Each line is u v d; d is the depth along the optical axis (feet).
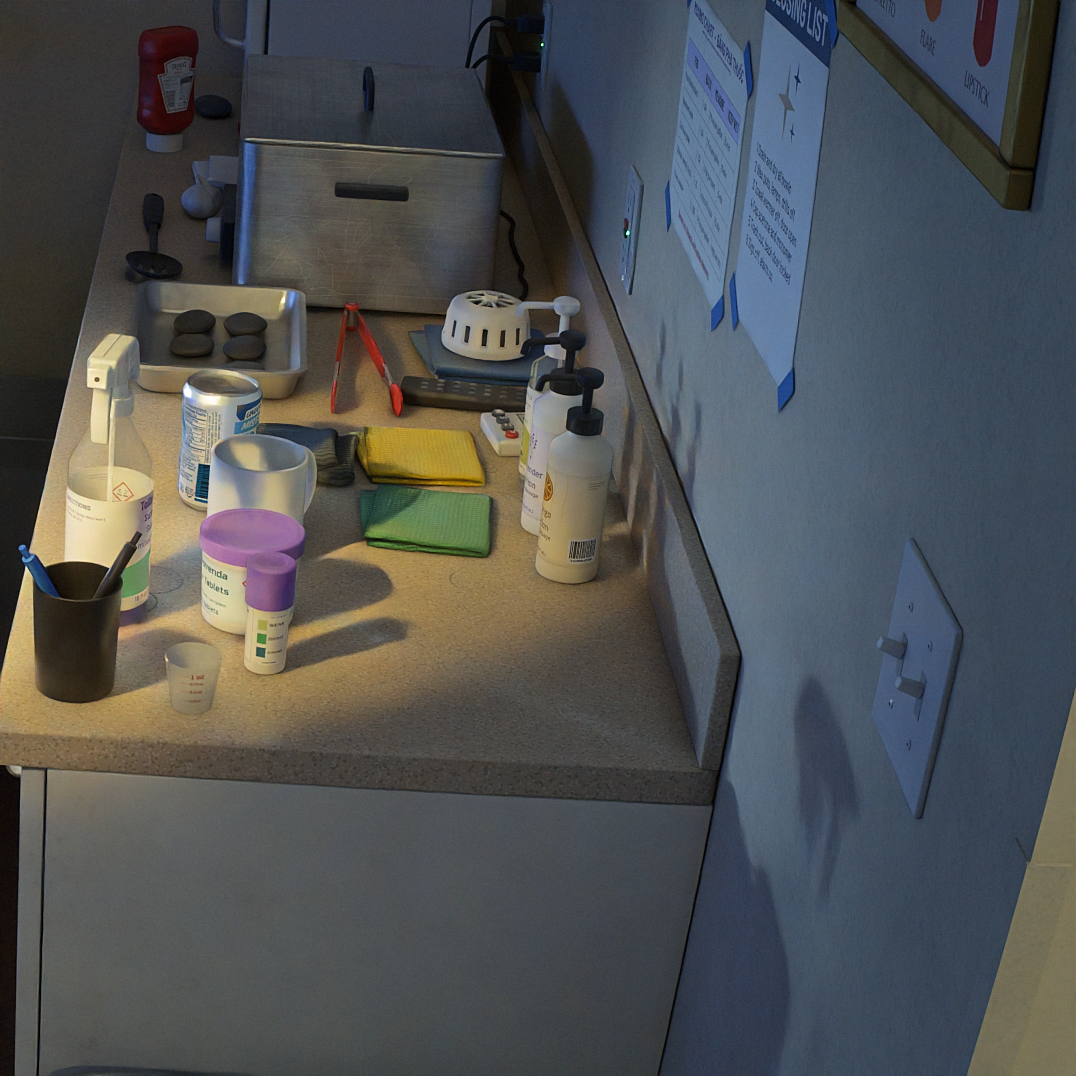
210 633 6.232
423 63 10.014
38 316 12.441
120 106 11.917
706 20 6.279
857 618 4.480
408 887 5.846
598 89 8.282
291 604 5.961
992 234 3.720
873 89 4.513
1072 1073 3.516
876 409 4.425
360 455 7.284
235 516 6.297
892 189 4.359
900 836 4.061
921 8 4.070
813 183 5.002
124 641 6.177
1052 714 3.308
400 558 6.677
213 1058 6.124
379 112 8.651
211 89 11.384
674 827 5.714
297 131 8.361
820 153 4.953
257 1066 6.124
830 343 4.815
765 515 5.353
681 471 6.423
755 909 5.149
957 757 3.764
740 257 5.754
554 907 5.840
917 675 3.991
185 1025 6.083
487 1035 6.026
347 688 5.979
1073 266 3.313
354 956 5.948
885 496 4.329
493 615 6.369
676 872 5.769
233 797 5.773
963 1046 3.556
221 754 5.723
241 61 11.764
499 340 7.945
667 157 6.850
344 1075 6.116
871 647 4.362
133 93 11.882
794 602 5.015
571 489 6.428
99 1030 6.112
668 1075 5.932
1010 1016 3.467
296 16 9.974
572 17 9.020
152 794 5.787
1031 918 3.386
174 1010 6.065
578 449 6.398
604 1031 5.995
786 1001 4.779
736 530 5.662
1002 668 3.563
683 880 5.778
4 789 11.076
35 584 5.802
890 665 4.170
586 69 8.598
